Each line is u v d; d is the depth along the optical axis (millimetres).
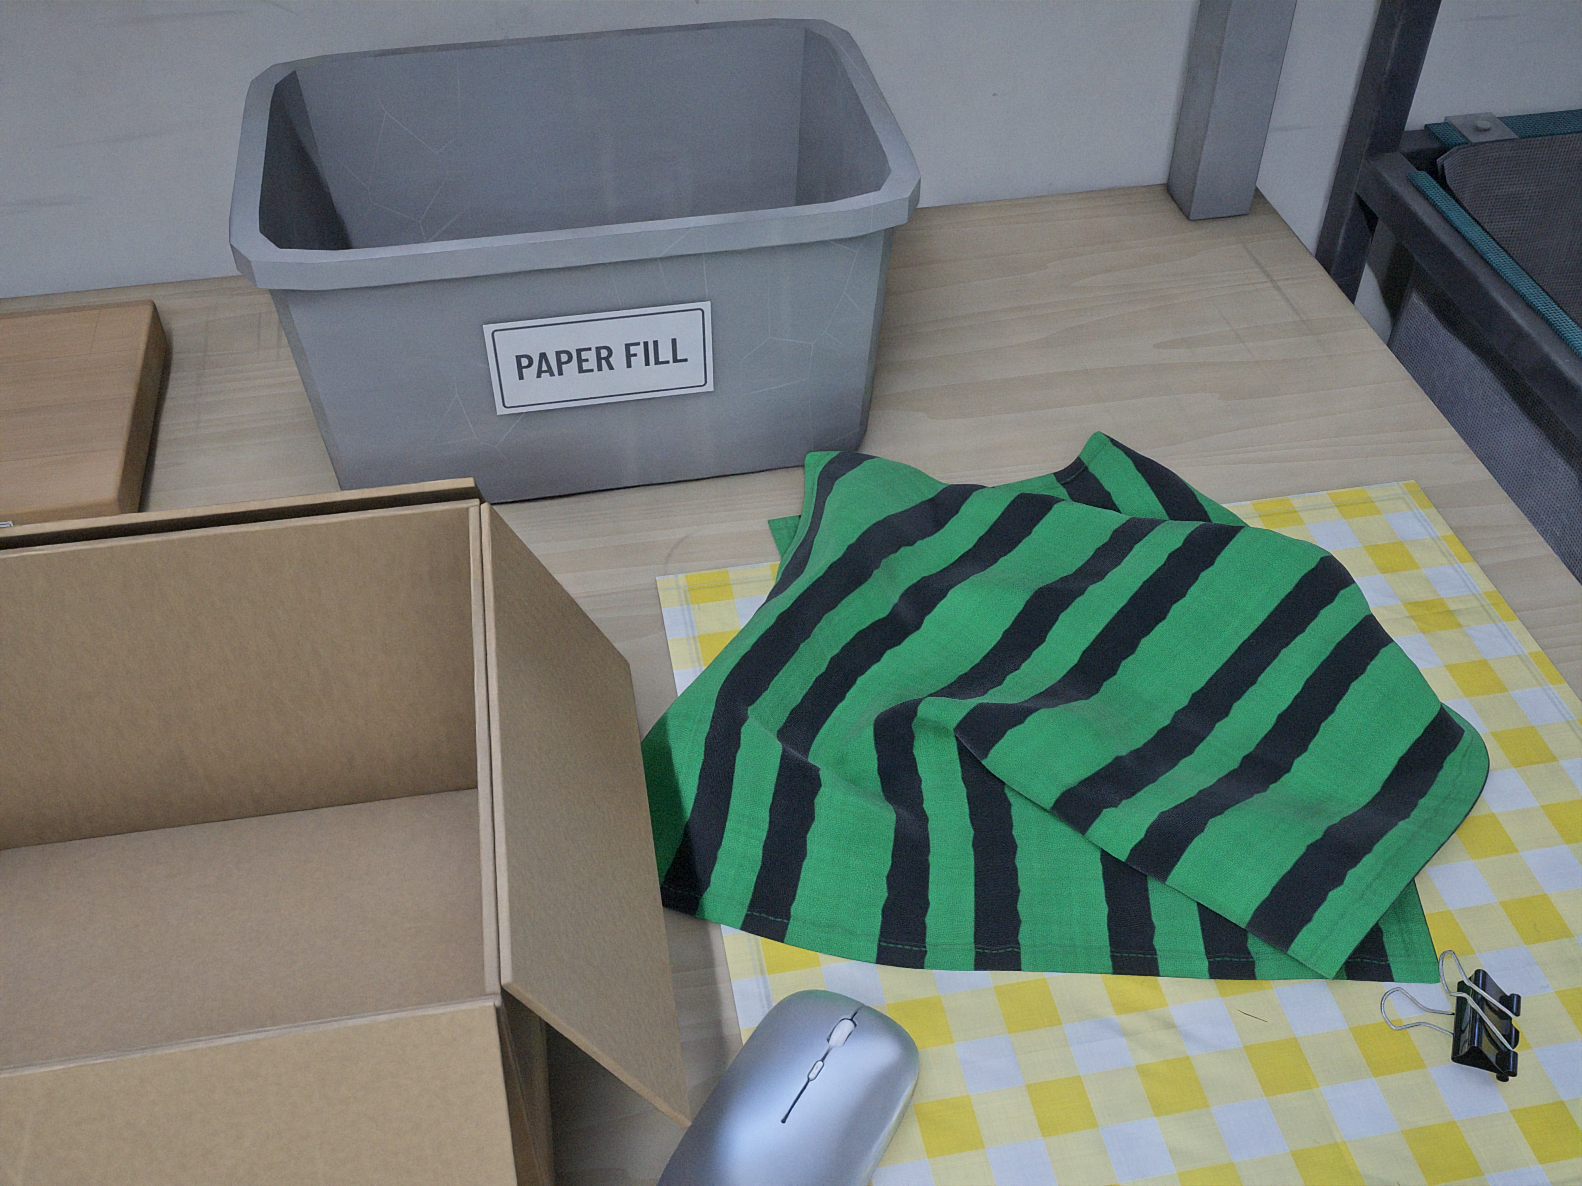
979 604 696
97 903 590
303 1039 379
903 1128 526
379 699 586
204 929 581
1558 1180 513
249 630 553
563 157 835
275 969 569
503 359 698
